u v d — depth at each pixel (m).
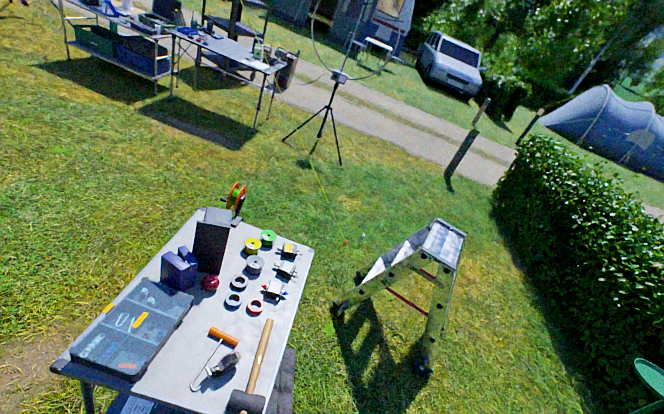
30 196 2.027
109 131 2.821
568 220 3.155
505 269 3.369
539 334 2.742
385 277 1.875
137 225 2.140
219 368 0.896
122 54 3.478
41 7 4.362
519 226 3.829
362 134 4.995
